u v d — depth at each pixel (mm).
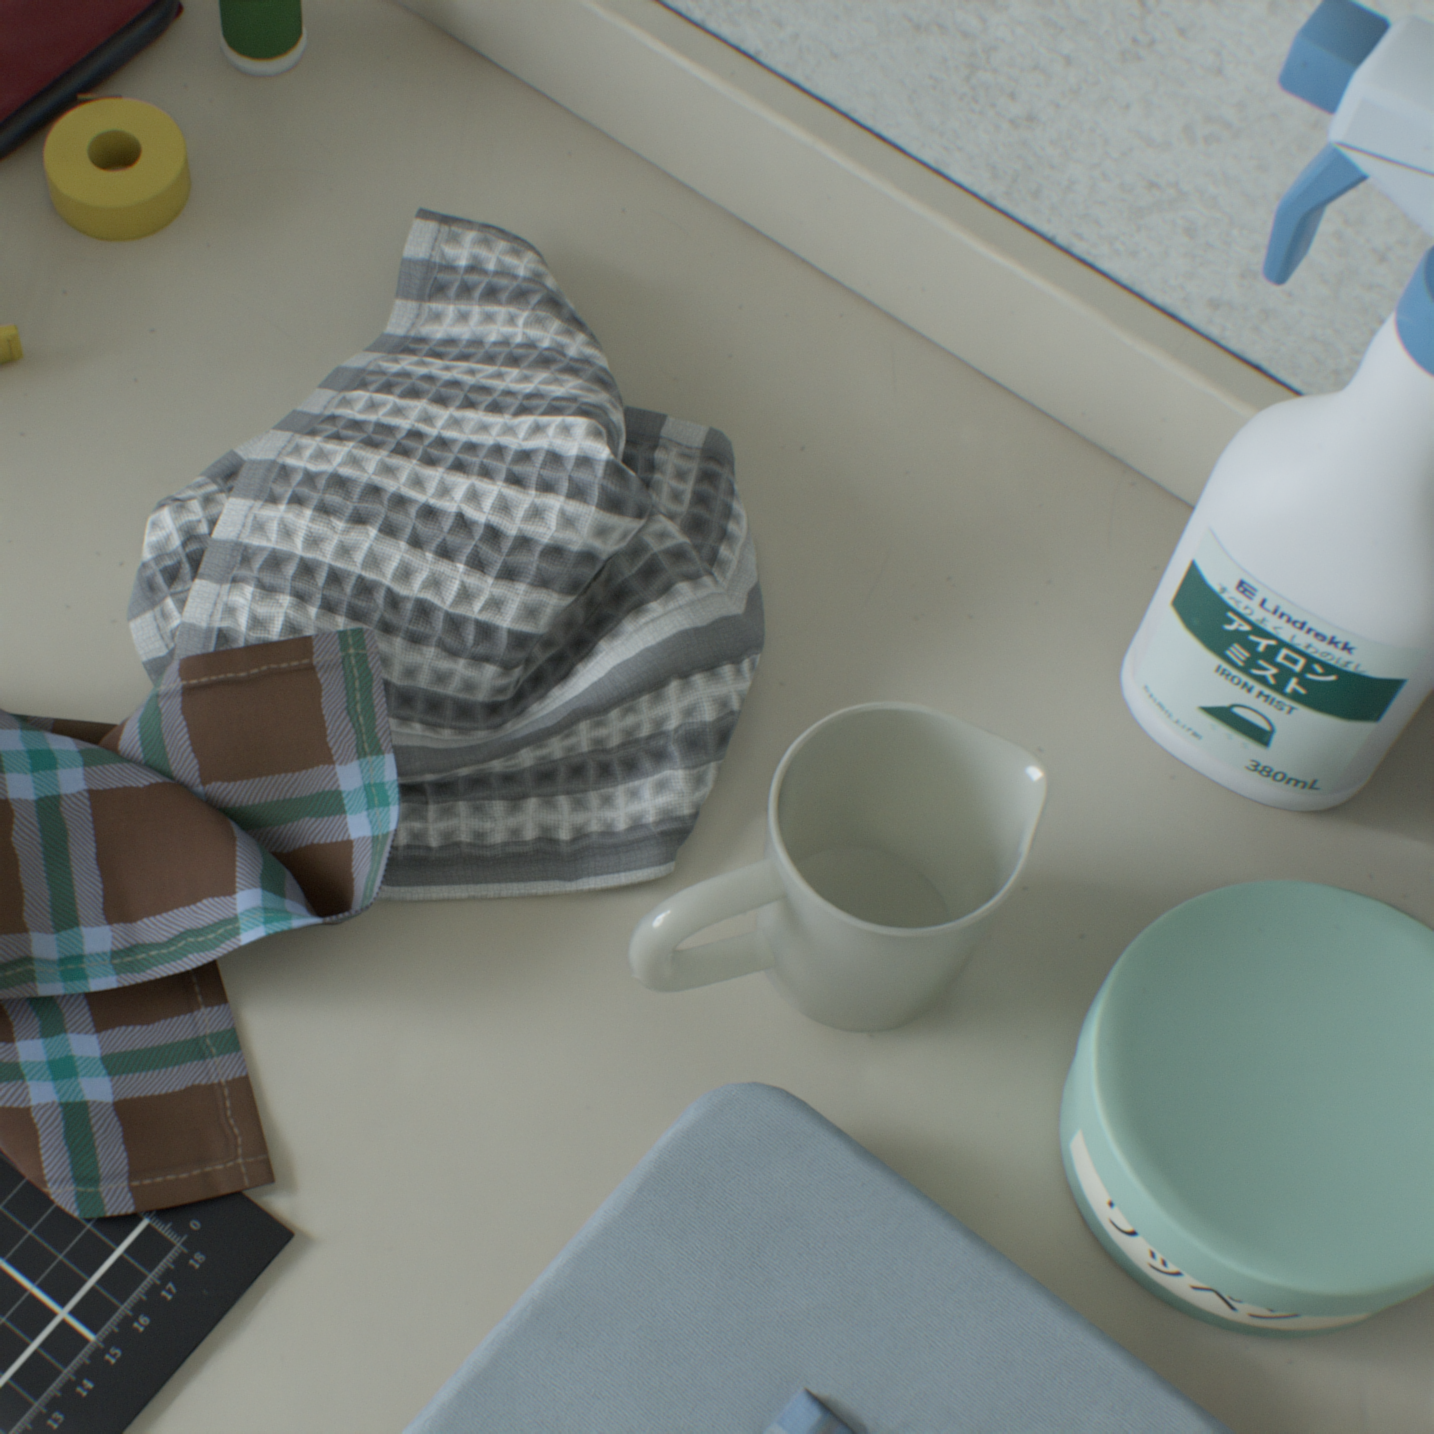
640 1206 615
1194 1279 610
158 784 673
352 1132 649
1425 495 584
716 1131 624
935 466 743
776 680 710
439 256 746
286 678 669
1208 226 676
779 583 724
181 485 735
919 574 727
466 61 808
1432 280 543
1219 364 700
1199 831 692
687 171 780
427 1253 636
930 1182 647
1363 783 686
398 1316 629
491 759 676
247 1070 655
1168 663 671
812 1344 601
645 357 758
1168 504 739
